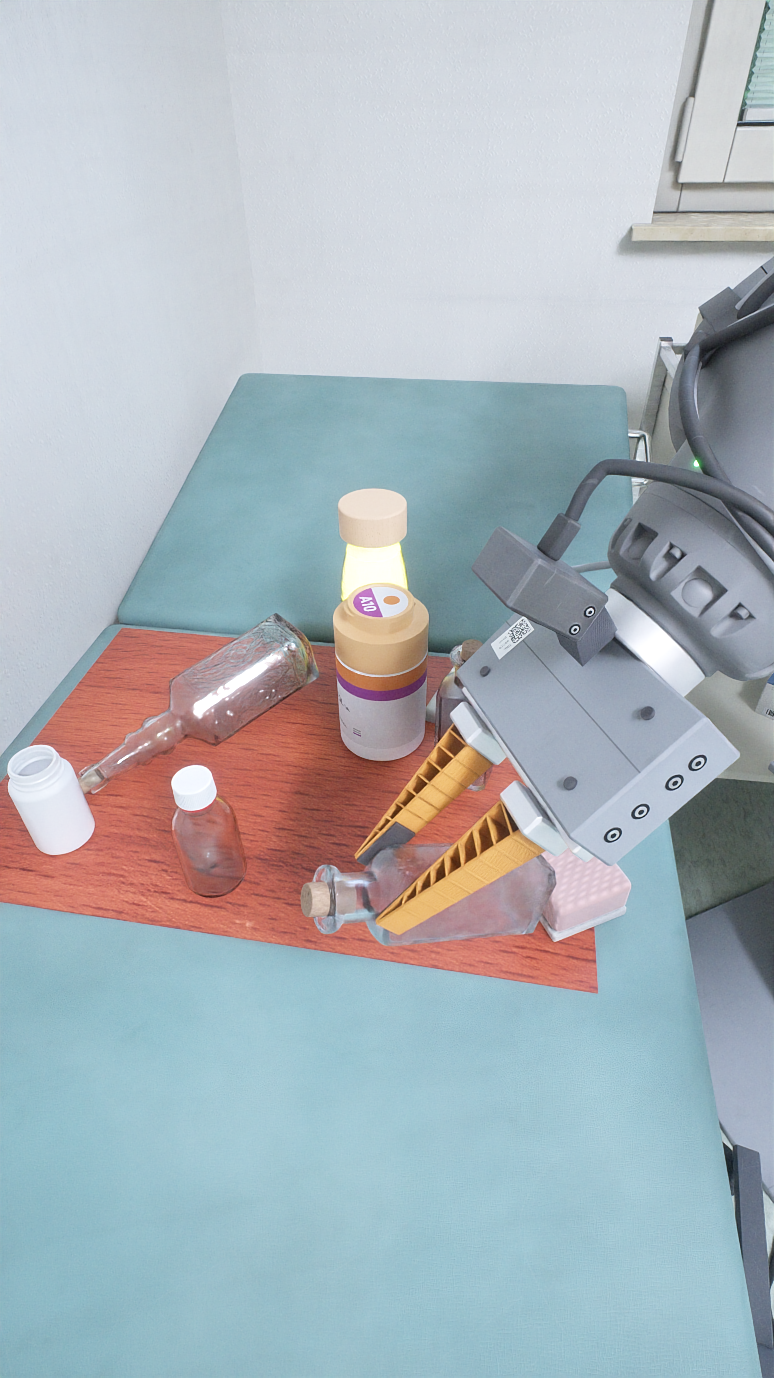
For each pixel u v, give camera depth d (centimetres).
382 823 39.8
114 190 86.1
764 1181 92.4
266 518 95.1
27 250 72.3
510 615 82.2
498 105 110.5
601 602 29.9
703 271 119.3
